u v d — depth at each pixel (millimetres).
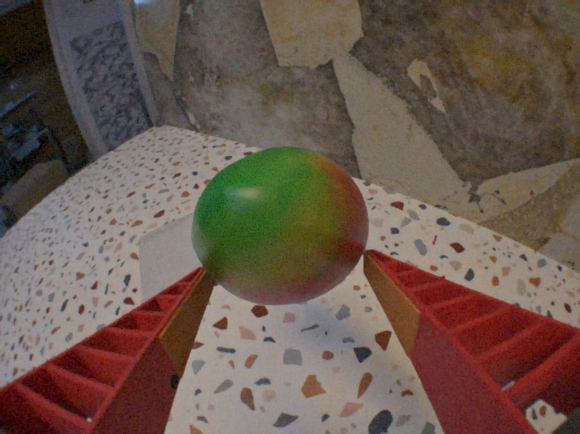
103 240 418
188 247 323
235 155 599
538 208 240
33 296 309
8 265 382
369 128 386
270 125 536
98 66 1298
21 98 1968
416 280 79
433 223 356
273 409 196
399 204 399
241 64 475
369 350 232
